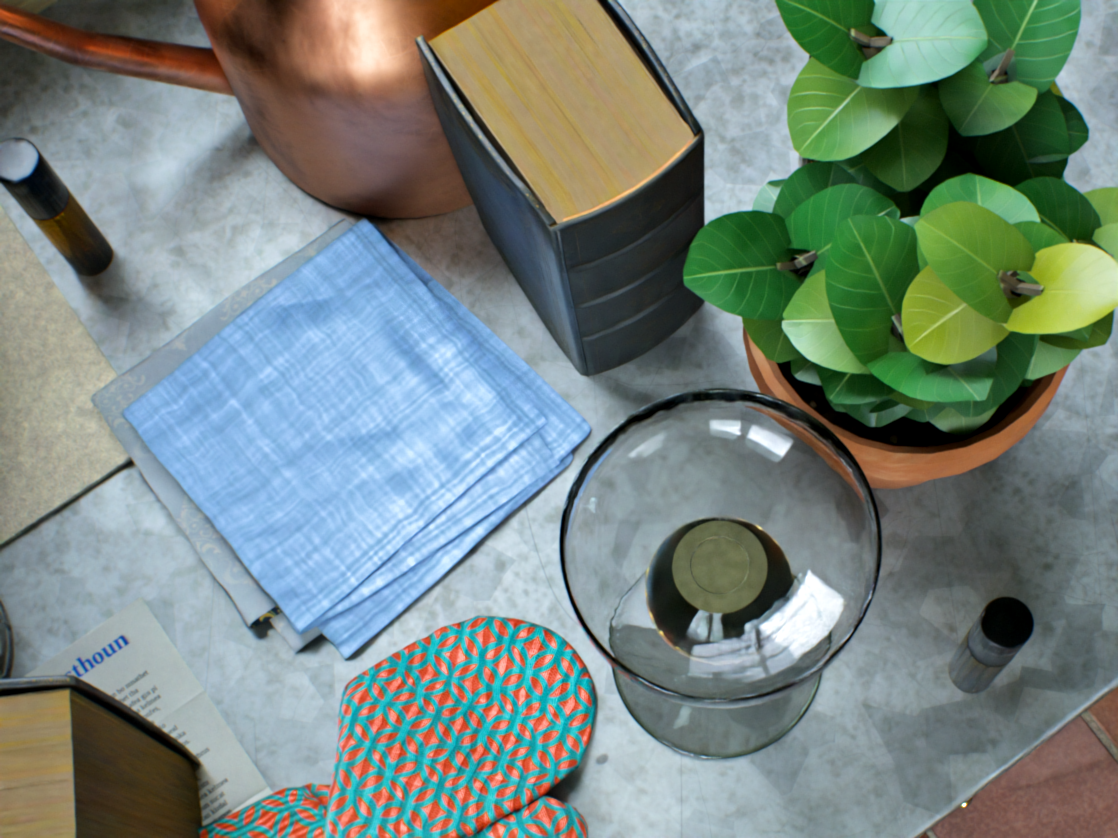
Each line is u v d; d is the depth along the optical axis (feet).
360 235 2.516
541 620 2.418
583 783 2.362
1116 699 5.028
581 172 2.059
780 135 2.599
